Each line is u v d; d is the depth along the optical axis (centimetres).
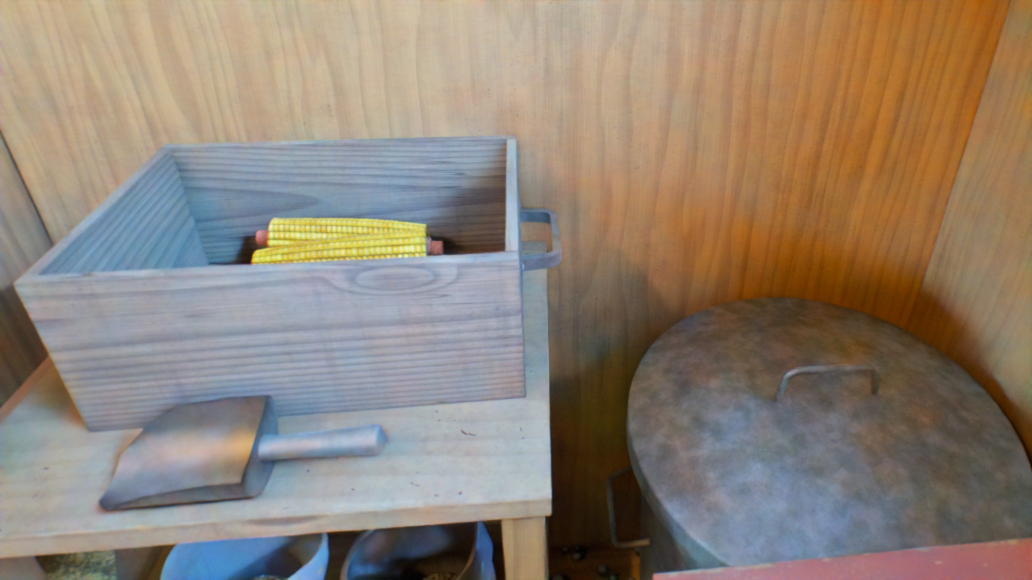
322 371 61.3
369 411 64.4
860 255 100.4
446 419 64.0
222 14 73.3
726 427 73.5
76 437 60.4
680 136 87.1
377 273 57.0
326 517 54.9
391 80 79.1
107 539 53.2
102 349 56.6
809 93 86.2
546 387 68.2
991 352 88.6
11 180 79.7
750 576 45.4
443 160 80.6
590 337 102.1
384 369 62.3
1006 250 85.3
